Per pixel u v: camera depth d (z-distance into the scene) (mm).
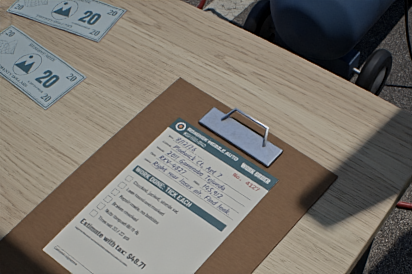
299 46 1732
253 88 798
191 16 858
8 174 741
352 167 744
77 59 823
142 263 684
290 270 685
